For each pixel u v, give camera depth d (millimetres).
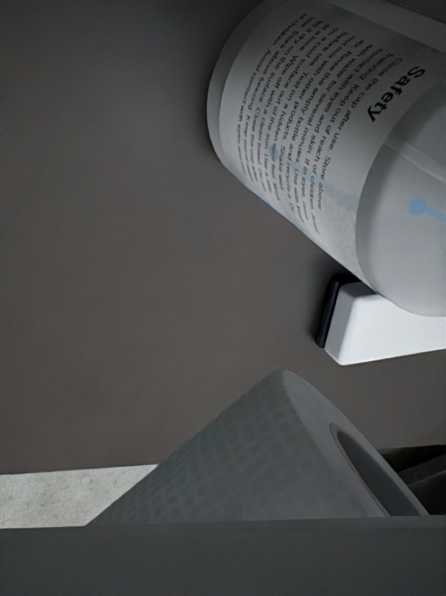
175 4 343
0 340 387
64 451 436
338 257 321
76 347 407
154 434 457
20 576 62
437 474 2095
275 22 339
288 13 338
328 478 94
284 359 470
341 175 294
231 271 424
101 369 420
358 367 499
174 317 423
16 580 62
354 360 458
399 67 289
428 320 467
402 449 2143
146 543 67
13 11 318
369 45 304
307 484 95
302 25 329
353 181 289
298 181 317
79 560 64
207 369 450
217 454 105
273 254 430
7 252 367
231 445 104
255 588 59
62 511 1753
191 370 445
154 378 437
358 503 93
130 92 354
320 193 306
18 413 412
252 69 338
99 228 380
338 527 68
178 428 462
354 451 121
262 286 437
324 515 93
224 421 109
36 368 403
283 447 98
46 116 344
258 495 98
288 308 452
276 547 65
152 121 365
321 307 462
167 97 362
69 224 373
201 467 105
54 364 406
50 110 343
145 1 338
